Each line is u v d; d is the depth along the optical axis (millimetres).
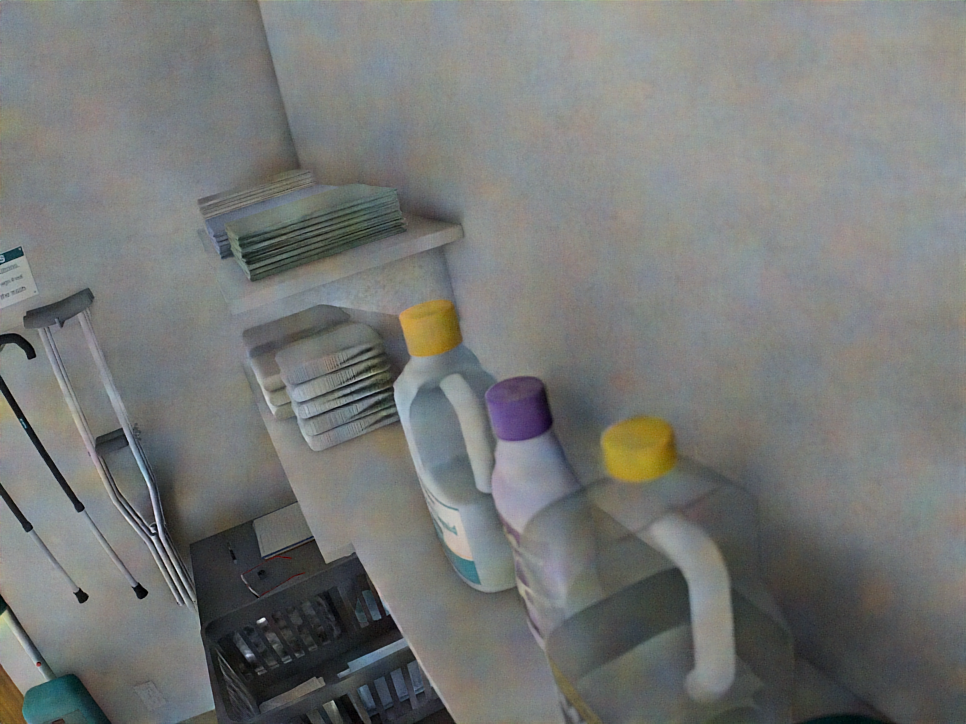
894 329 390
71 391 1724
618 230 626
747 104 433
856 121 362
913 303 371
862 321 412
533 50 639
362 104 1181
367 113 1173
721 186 486
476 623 721
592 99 587
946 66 298
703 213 515
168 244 1800
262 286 881
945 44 293
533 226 772
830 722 379
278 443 1364
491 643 689
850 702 515
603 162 608
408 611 759
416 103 954
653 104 518
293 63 1569
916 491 410
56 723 1726
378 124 1139
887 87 335
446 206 988
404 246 928
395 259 927
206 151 1784
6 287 1620
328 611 1584
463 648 689
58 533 1827
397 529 916
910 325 378
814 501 507
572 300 752
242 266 983
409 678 1182
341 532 1027
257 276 926
